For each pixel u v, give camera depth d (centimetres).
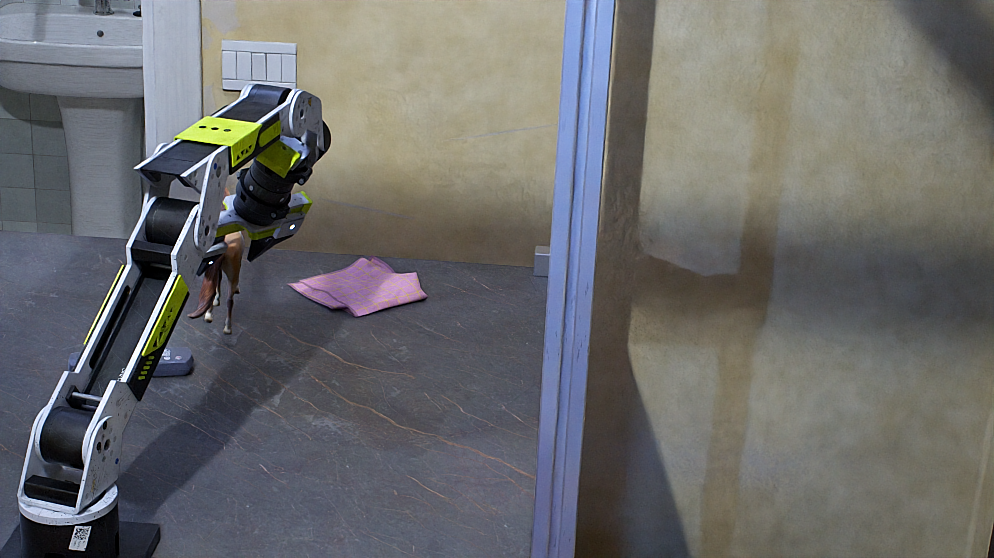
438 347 217.0
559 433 144.8
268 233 198.9
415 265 245.1
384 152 260.7
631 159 259.5
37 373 203.7
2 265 237.1
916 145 256.7
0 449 184.6
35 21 425.4
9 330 215.6
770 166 259.0
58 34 427.2
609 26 130.3
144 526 167.3
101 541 157.9
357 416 196.7
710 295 267.4
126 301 169.0
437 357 214.0
